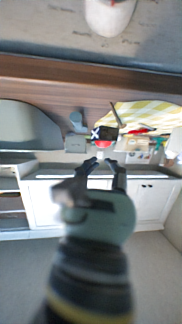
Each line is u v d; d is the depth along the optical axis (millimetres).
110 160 173
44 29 107
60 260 55
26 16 102
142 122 259
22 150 157
